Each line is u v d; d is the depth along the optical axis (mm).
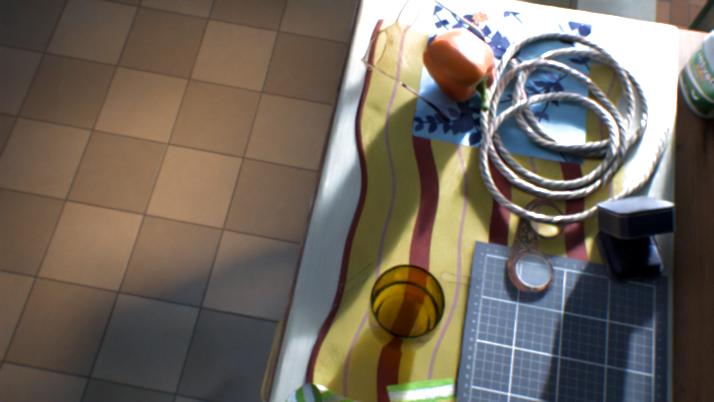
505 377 781
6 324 1681
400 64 941
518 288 821
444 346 796
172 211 1801
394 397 764
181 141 1879
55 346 1664
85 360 1653
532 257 836
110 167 1845
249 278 1737
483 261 833
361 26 964
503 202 855
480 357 789
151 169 1846
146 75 1956
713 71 884
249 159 1863
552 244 847
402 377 782
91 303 1705
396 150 891
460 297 819
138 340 1673
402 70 938
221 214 1801
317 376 780
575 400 774
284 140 1888
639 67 948
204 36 2010
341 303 812
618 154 879
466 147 895
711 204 897
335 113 936
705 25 1117
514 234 851
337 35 2023
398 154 889
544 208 865
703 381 811
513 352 792
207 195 1821
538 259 836
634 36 967
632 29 971
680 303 846
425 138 899
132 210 1800
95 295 1713
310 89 1951
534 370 785
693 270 862
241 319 1697
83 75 1951
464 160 888
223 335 1681
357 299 815
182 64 1972
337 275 826
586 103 914
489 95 914
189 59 1979
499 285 822
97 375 1640
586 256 842
